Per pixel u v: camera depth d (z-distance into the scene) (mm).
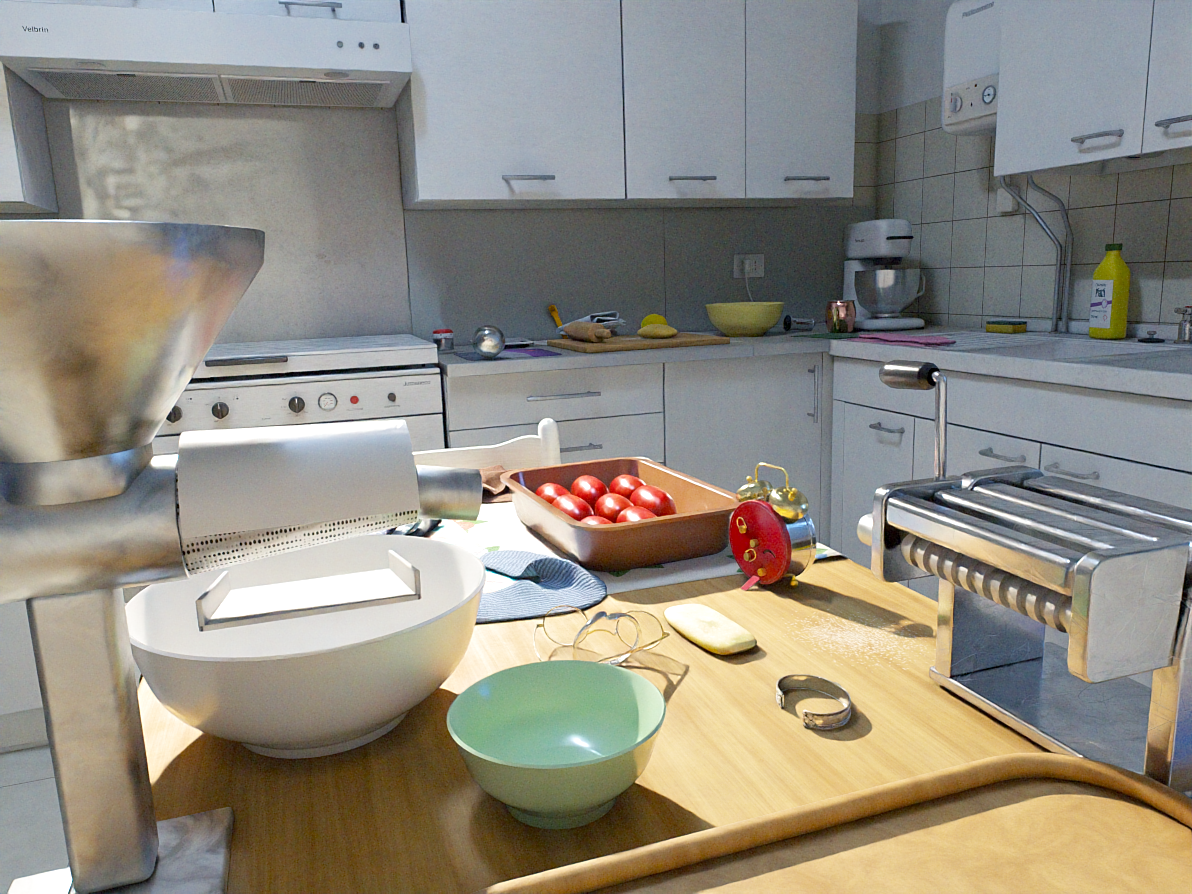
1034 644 663
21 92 2115
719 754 575
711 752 578
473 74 2332
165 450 2013
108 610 425
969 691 622
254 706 522
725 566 939
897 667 691
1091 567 441
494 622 810
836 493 2588
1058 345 2283
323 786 554
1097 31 1890
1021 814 470
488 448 1473
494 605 839
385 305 2674
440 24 2283
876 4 3048
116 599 433
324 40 2083
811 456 2592
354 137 2564
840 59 2675
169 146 2413
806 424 2567
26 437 377
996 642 650
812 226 3106
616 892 421
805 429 2569
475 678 697
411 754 588
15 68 1992
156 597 639
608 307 2908
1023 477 631
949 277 2867
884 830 461
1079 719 577
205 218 2473
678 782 545
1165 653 467
